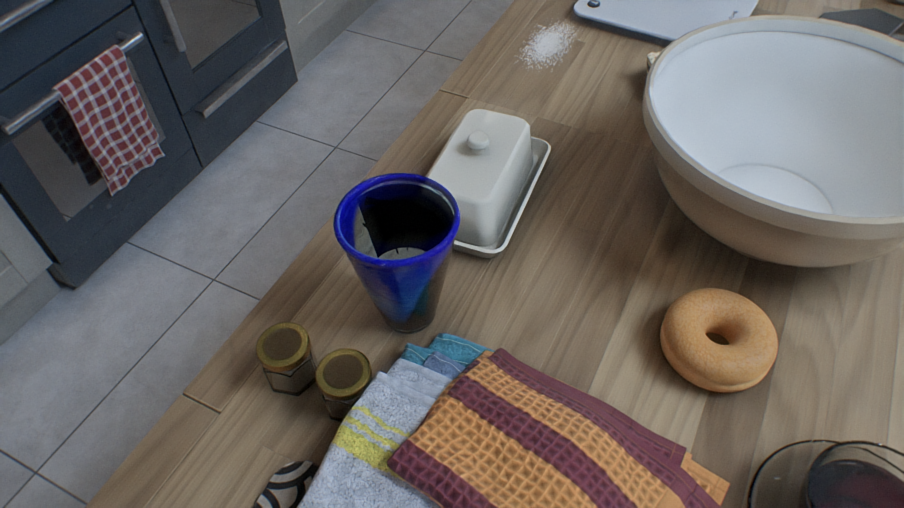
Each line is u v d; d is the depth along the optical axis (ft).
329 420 1.866
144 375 5.443
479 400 1.698
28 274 5.423
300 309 2.117
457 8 8.939
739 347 1.821
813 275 2.131
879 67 2.194
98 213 5.765
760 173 2.392
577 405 1.756
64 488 4.853
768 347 1.820
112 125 5.343
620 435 1.711
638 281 2.140
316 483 1.572
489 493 1.510
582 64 2.916
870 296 2.071
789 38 2.290
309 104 7.697
